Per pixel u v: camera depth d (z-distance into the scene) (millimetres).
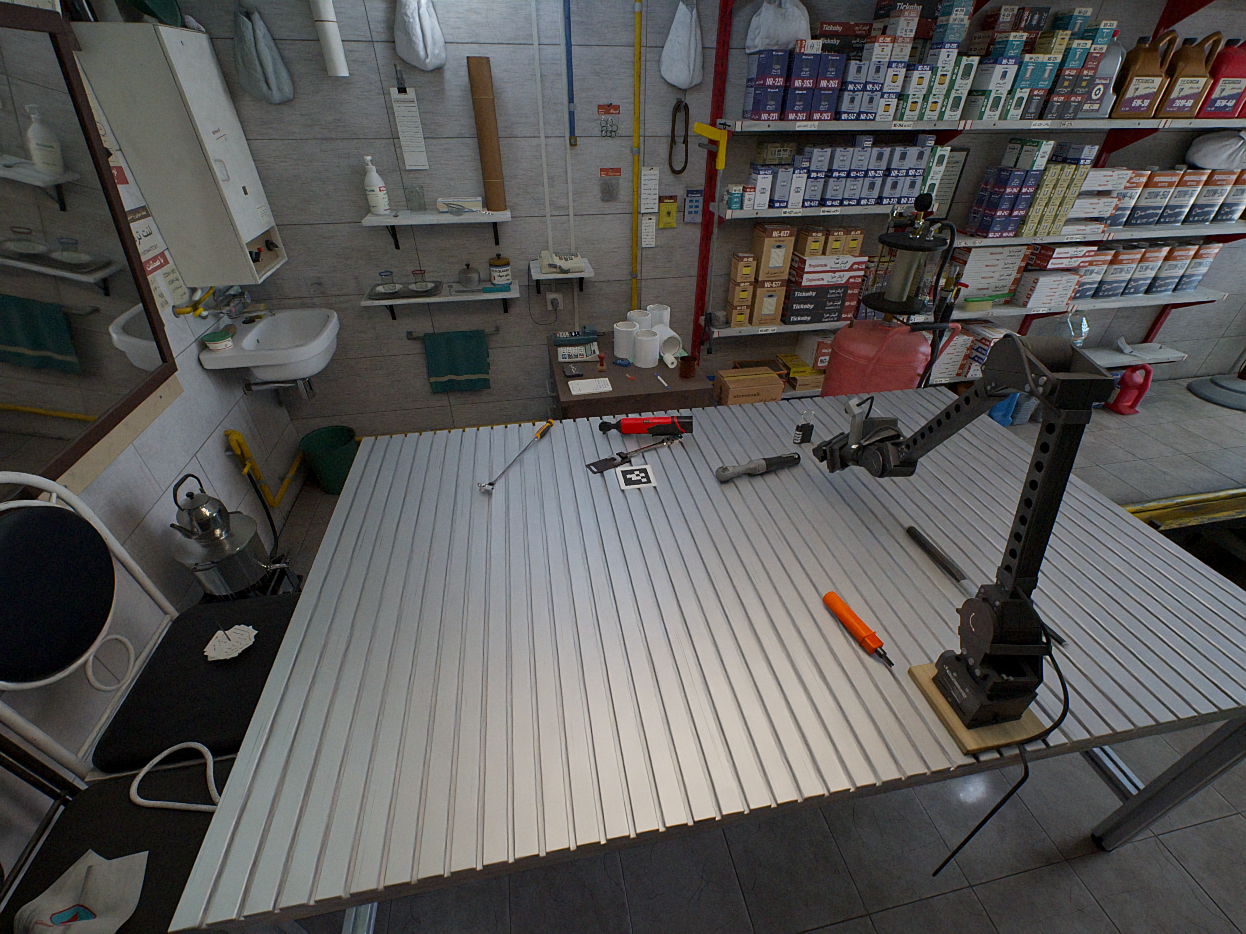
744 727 864
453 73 1966
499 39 1937
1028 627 779
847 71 2028
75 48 1458
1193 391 3493
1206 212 2786
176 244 1809
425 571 1122
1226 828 1440
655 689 918
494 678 920
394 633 1000
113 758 1095
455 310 2457
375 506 1293
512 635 992
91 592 1155
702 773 794
